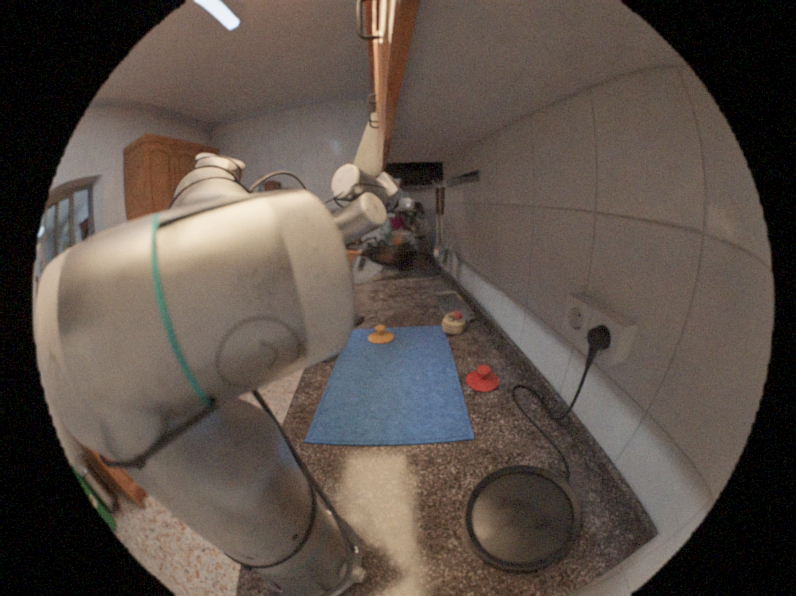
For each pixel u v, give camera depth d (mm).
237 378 106
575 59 190
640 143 209
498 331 747
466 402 534
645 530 151
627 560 156
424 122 549
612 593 116
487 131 611
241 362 103
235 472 114
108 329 58
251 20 771
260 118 2374
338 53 1484
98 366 53
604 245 328
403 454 417
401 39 156
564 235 430
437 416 497
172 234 83
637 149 218
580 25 116
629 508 205
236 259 97
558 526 234
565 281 444
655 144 185
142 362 69
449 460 398
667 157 173
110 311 59
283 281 109
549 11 113
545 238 496
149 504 703
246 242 101
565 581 155
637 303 272
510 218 642
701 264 160
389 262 1441
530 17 133
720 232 123
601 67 184
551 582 163
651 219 228
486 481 332
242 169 372
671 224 197
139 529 479
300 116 2440
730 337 117
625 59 138
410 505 321
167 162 1432
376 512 311
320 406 535
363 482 363
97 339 54
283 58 1379
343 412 518
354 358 717
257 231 106
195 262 86
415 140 733
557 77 253
